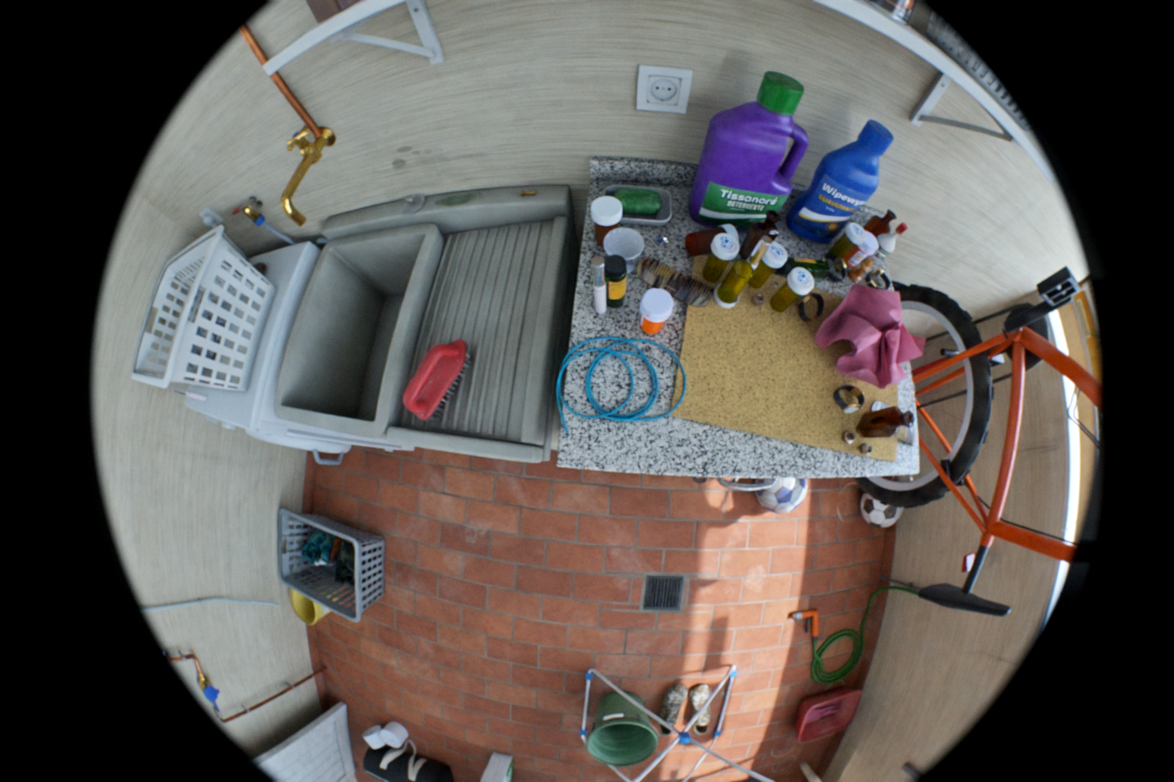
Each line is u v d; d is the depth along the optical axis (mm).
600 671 1103
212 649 451
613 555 1231
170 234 423
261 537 938
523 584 1212
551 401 626
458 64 326
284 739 540
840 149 342
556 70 352
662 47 302
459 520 1283
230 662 514
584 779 924
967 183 308
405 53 286
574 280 795
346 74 289
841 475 422
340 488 1326
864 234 427
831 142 386
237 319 497
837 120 340
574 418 461
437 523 1281
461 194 608
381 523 1283
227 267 501
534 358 548
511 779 903
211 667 392
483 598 1198
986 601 279
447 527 1276
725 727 981
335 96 323
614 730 967
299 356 607
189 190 352
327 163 472
